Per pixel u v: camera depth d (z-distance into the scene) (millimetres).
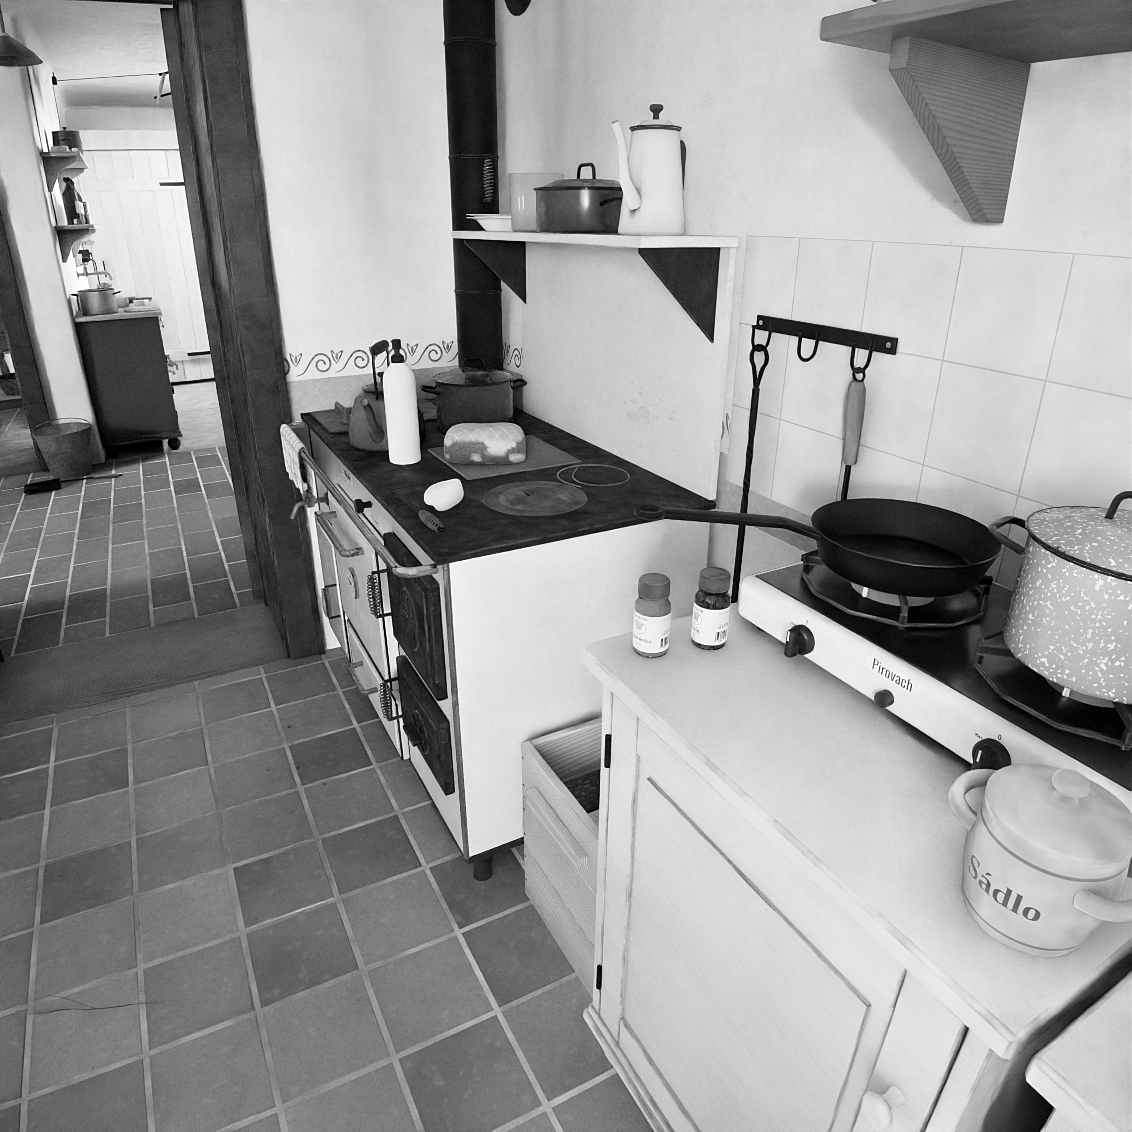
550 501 1500
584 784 1481
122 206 5908
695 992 920
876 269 1092
